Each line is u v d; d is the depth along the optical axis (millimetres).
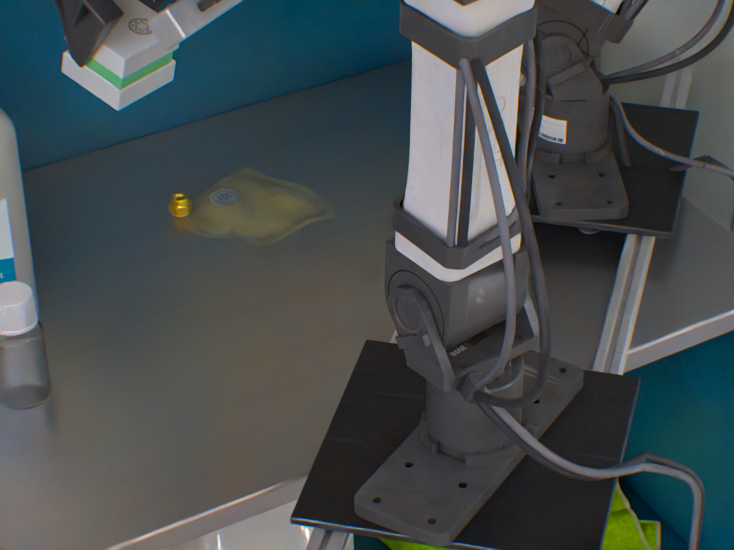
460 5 1067
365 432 1295
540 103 1256
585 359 1403
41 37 1574
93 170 1628
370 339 1426
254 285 1485
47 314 1457
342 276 1494
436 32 1087
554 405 1300
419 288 1202
